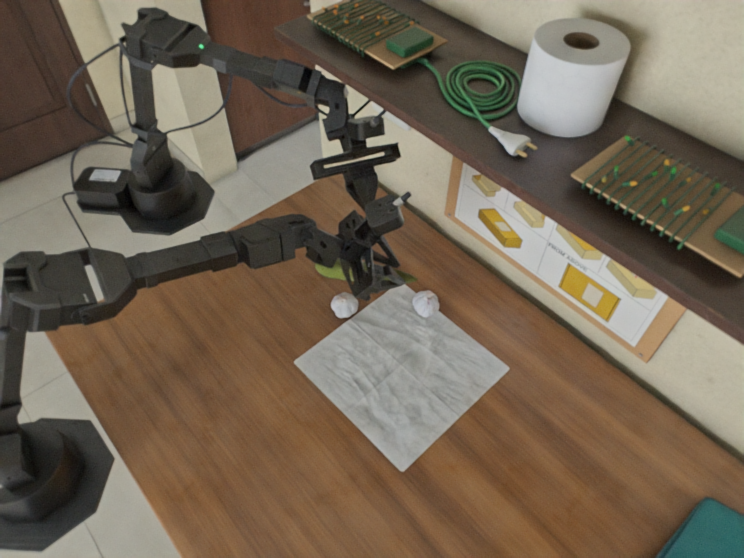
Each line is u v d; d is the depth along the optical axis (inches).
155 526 61.92
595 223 24.62
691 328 34.62
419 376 39.92
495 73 31.58
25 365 74.70
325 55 33.41
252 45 87.65
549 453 36.43
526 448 36.64
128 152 102.40
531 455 36.35
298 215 32.41
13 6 84.01
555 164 27.11
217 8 80.30
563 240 38.38
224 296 44.52
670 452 36.45
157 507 34.42
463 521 33.82
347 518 33.96
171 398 38.99
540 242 40.20
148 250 87.41
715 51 25.73
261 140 100.35
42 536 33.07
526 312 43.42
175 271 28.20
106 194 49.06
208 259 28.83
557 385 39.49
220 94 87.84
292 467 35.92
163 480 35.45
